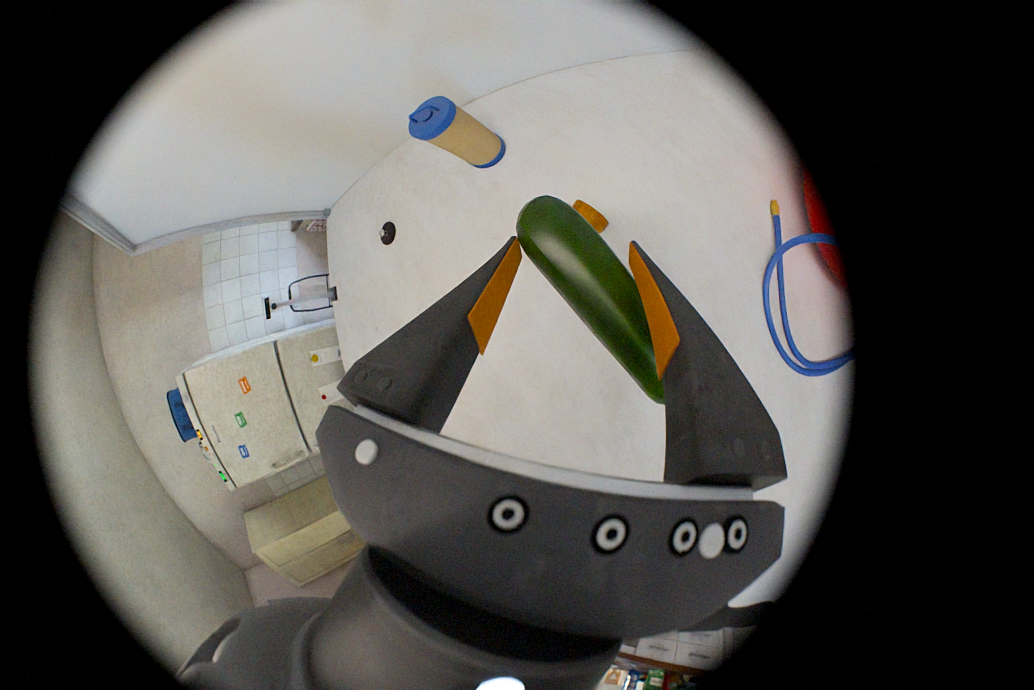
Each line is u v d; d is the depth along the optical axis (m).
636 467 0.265
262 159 0.268
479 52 0.103
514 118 0.222
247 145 0.192
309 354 0.946
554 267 0.102
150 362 0.543
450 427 0.579
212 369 0.591
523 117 0.212
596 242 0.086
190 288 0.736
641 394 0.251
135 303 0.393
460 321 0.076
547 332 0.345
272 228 1.096
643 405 0.250
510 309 0.380
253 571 0.920
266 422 0.802
